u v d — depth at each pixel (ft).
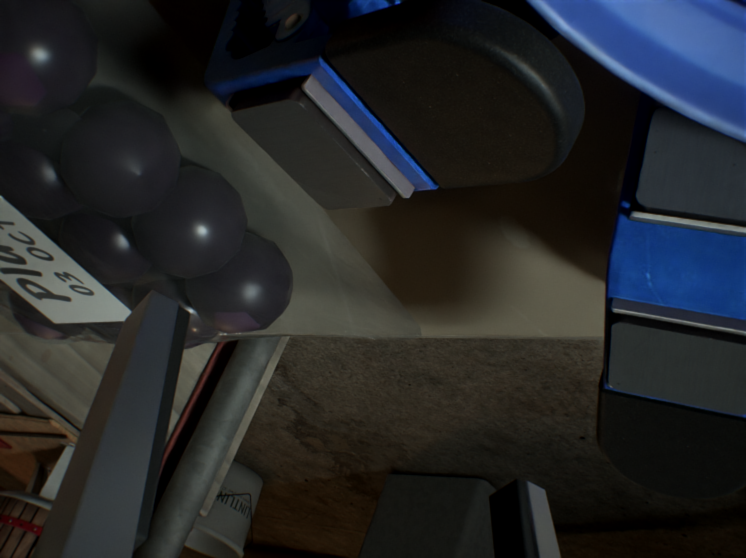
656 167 0.647
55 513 0.327
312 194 0.659
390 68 0.527
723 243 0.632
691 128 0.648
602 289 0.932
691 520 8.069
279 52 0.594
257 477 10.920
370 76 0.542
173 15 0.823
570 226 0.871
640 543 8.824
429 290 1.039
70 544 0.300
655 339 0.658
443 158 0.576
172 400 0.366
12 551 8.660
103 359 2.112
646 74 0.564
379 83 0.543
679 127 0.650
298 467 10.289
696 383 0.674
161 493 2.215
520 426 7.738
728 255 0.629
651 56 0.573
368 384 8.063
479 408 7.727
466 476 8.938
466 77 0.502
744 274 0.625
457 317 1.064
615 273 0.654
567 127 0.504
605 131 0.761
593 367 6.638
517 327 1.039
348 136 0.586
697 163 0.640
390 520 9.029
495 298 1.008
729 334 0.640
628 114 0.739
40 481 9.892
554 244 0.900
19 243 0.968
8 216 0.928
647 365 0.679
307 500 11.084
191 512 2.139
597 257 0.894
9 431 9.354
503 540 0.464
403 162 0.599
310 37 0.598
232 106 0.626
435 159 0.581
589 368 6.667
